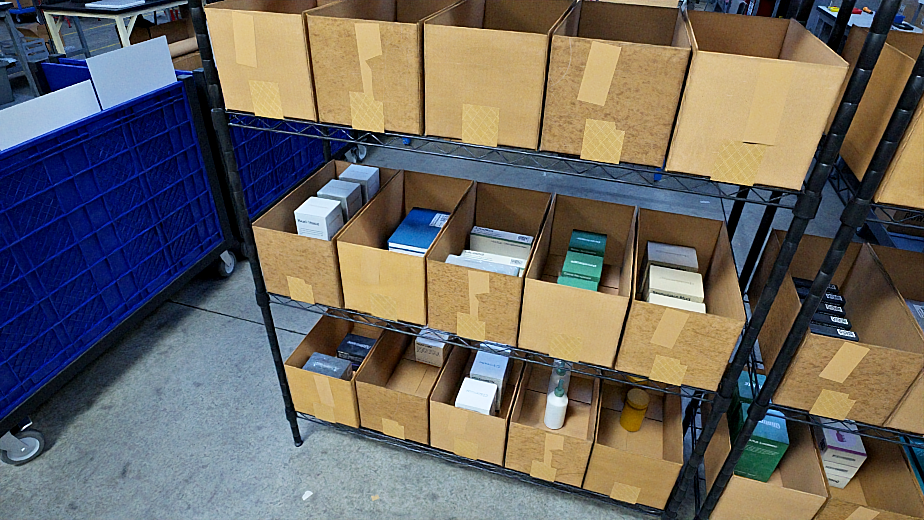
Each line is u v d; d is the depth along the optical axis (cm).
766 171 89.2
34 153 155.1
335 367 161.1
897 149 82.7
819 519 130.8
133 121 186.7
